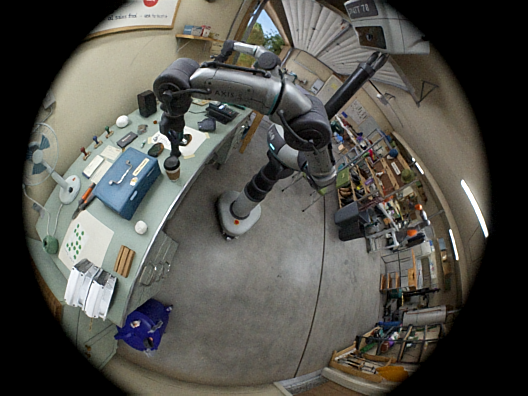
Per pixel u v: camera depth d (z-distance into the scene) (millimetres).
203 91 125
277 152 438
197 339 647
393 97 1738
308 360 781
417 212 3528
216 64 108
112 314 157
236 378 499
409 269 1471
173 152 506
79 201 218
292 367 696
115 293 204
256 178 706
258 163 1846
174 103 133
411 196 3989
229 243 1198
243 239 1275
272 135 427
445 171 1043
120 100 372
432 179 2038
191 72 111
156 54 354
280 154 435
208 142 653
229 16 447
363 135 5350
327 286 1408
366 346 884
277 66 362
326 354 866
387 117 3747
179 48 455
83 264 132
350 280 1629
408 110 1464
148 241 348
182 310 741
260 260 1245
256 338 827
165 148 525
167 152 522
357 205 1828
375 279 1977
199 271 968
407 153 4361
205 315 797
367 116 4442
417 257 2532
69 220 176
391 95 1743
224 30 592
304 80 4187
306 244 1572
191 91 118
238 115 879
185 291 835
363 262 1985
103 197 251
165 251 577
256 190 727
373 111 4093
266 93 135
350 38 651
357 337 1122
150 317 411
